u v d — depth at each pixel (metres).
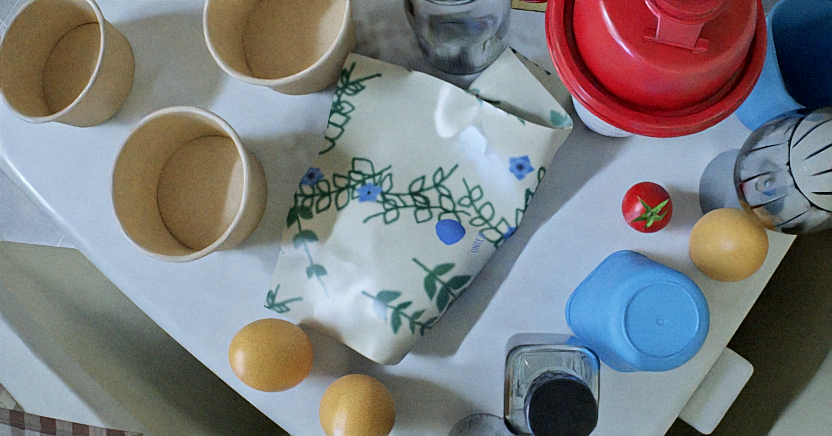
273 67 0.450
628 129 0.310
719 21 0.278
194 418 0.489
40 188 0.443
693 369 0.434
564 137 0.421
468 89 0.437
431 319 0.415
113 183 0.388
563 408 0.287
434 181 0.440
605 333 0.349
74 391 0.376
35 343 0.385
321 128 0.453
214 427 0.500
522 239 0.444
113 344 0.498
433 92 0.438
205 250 0.383
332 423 0.374
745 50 0.286
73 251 0.601
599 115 0.311
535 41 0.464
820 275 0.632
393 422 0.395
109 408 0.389
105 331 0.508
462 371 0.431
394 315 0.407
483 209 0.438
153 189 0.433
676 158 0.454
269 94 0.456
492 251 0.429
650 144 0.455
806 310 0.611
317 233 0.427
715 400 0.450
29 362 0.377
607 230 0.446
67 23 0.445
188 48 0.460
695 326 0.339
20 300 0.436
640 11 0.278
